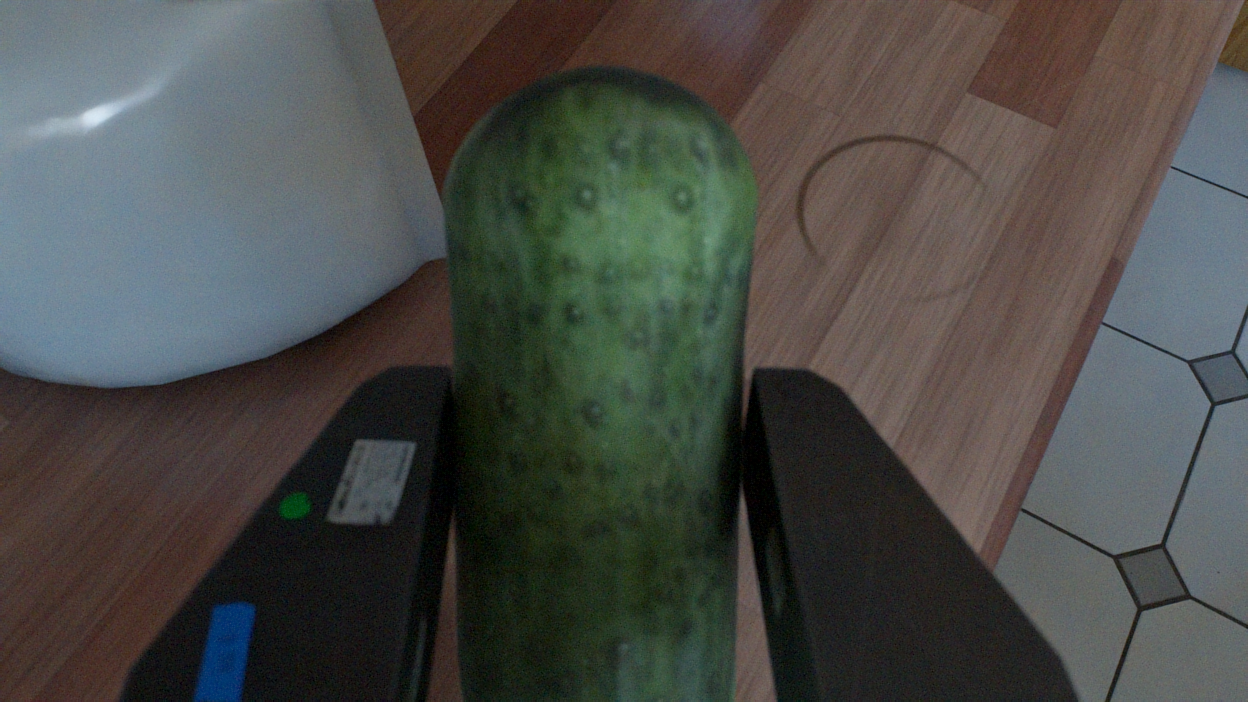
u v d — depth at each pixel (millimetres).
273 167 252
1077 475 1253
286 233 271
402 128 288
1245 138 1499
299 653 125
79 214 236
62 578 302
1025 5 406
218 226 254
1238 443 1269
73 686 287
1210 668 1141
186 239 255
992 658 128
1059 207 358
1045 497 1240
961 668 127
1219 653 1149
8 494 315
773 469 152
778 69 393
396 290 348
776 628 149
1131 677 1138
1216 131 1506
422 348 336
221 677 122
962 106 382
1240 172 1469
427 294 346
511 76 394
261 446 321
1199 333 1345
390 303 345
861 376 328
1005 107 381
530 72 394
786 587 142
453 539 305
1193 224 1428
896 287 344
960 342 333
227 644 125
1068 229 354
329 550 137
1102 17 402
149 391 331
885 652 128
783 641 144
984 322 337
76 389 332
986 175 366
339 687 121
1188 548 1207
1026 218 357
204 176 238
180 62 219
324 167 267
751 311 341
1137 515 1227
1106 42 395
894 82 388
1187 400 1299
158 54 218
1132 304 1368
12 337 275
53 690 286
